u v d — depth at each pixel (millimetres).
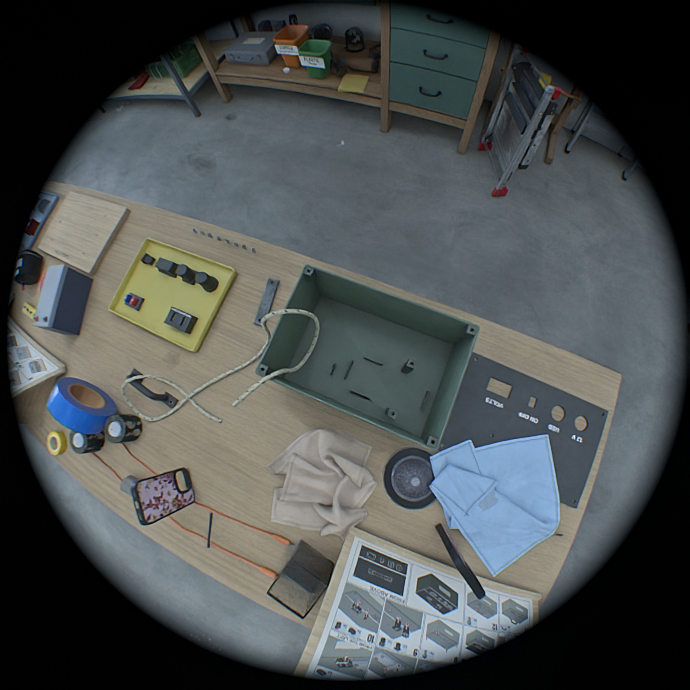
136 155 1898
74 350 654
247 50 1573
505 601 448
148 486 454
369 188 1654
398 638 372
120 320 659
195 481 566
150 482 462
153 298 659
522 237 1517
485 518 493
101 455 593
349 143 1738
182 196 1762
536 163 1611
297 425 575
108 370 634
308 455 554
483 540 495
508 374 557
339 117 1794
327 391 580
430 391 564
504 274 1481
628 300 1395
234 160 1787
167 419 598
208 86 1994
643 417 1265
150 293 663
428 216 1586
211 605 1246
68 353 655
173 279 665
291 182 1708
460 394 557
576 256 1470
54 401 490
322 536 510
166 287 662
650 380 1298
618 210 1508
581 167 1586
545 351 565
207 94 1970
